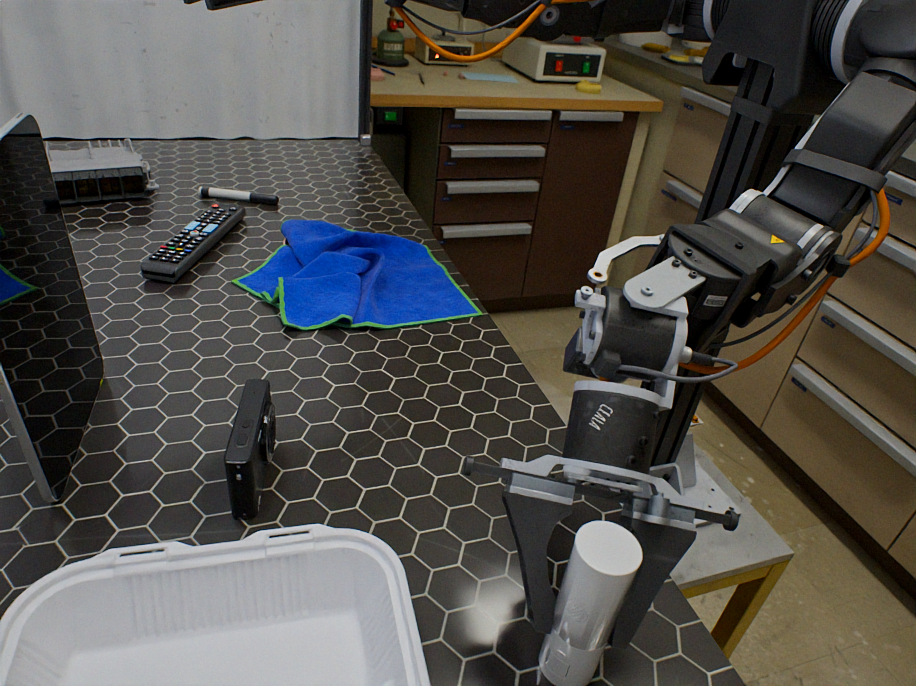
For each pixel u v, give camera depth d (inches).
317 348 27.02
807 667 52.11
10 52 41.41
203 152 45.74
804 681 51.06
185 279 30.69
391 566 16.43
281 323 28.33
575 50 79.69
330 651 16.03
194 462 20.98
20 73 42.33
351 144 50.51
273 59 46.84
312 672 15.54
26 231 17.80
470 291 32.45
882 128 19.84
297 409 23.67
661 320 15.92
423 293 31.60
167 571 15.71
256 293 30.09
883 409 56.94
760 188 28.73
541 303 96.57
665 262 17.03
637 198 89.35
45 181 19.40
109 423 22.08
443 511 20.30
